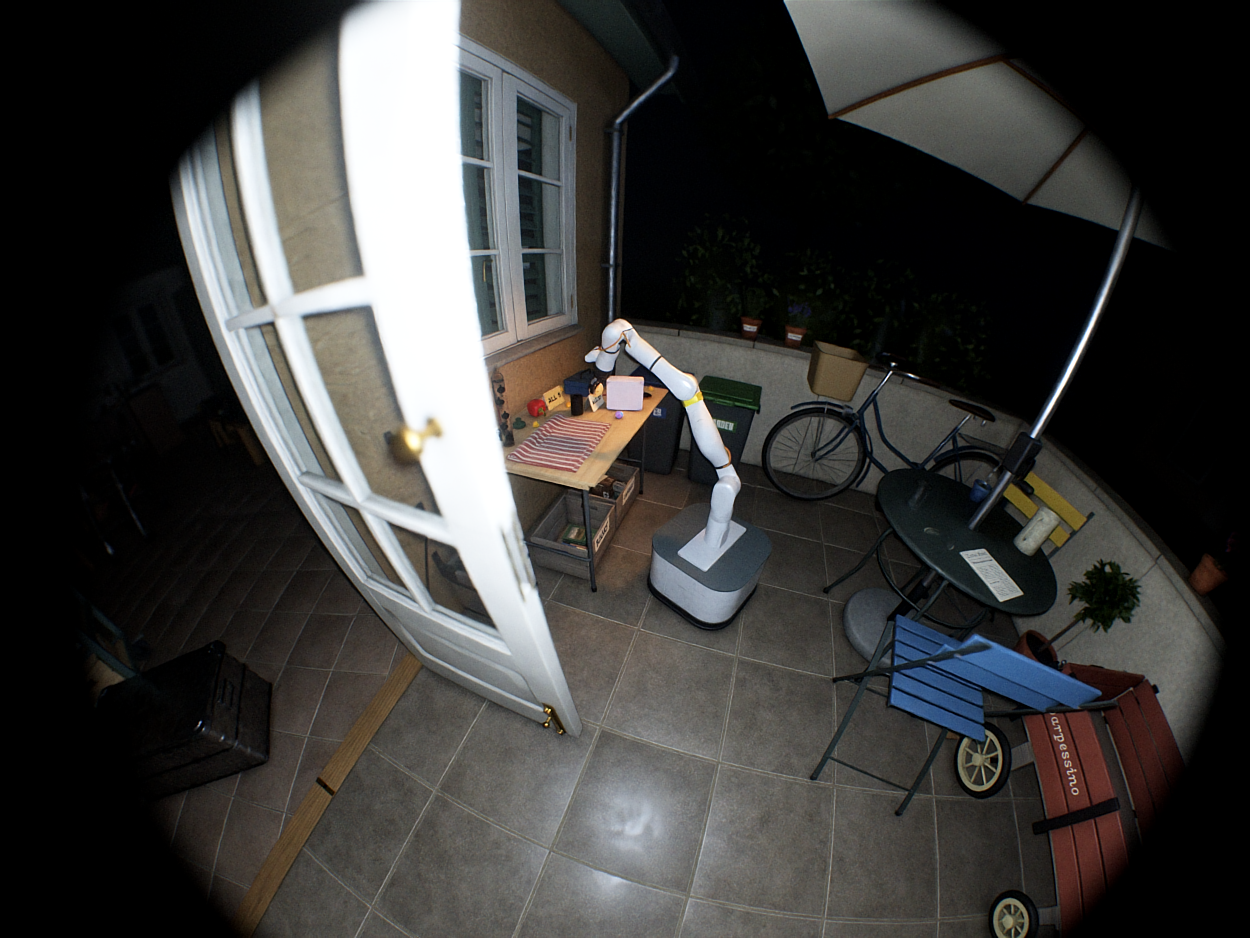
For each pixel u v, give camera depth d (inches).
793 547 76.30
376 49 4.00
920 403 75.49
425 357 11.05
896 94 25.79
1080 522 38.84
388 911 22.64
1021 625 57.23
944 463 70.36
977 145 28.34
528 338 57.94
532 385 62.46
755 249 108.87
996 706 45.55
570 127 43.68
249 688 34.32
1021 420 65.98
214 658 29.39
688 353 87.57
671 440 87.45
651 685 50.69
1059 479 53.14
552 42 29.19
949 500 45.69
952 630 59.09
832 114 33.90
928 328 100.47
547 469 45.32
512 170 37.94
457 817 33.40
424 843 30.04
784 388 85.75
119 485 44.87
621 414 57.80
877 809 35.81
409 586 26.92
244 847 21.14
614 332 42.33
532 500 73.79
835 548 76.82
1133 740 21.76
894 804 36.00
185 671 26.34
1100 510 41.29
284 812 27.07
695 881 30.50
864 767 40.63
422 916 23.37
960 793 35.44
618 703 48.15
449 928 23.11
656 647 55.86
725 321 119.97
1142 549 30.89
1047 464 57.21
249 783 27.77
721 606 54.22
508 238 43.46
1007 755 30.04
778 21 98.06
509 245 44.24
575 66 36.10
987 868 26.13
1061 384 25.31
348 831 28.39
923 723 45.01
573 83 38.13
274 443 19.99
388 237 8.24
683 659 54.42
